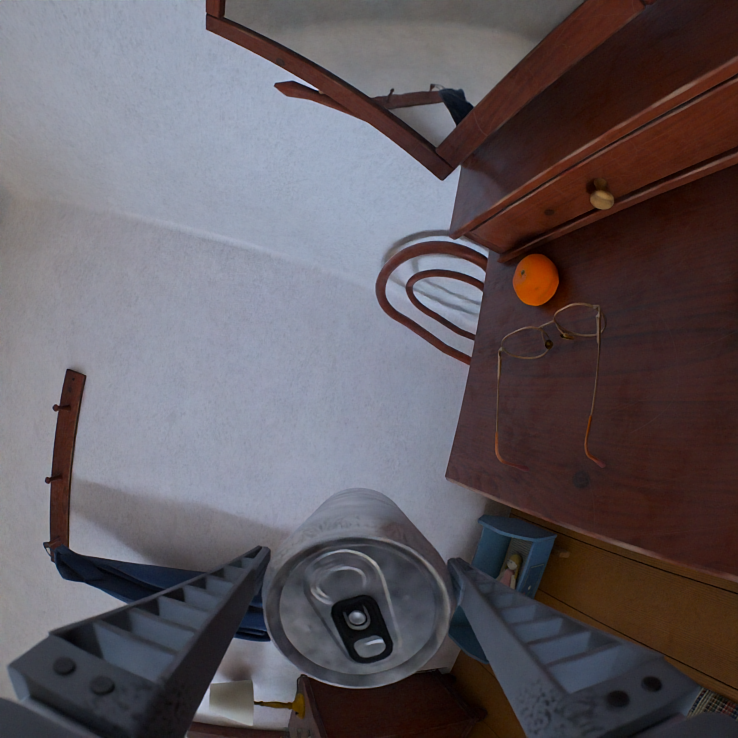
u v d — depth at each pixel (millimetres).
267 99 438
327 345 1153
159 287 974
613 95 163
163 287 979
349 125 487
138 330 948
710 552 119
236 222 925
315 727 750
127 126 487
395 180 619
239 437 1047
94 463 871
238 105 453
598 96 178
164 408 970
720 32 69
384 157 556
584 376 265
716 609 447
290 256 1109
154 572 799
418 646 91
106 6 200
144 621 53
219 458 1021
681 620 524
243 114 477
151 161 627
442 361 1289
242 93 423
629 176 203
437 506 1260
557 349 304
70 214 843
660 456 178
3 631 598
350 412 1168
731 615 401
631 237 234
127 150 574
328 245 979
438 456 1268
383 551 99
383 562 99
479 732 905
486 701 983
